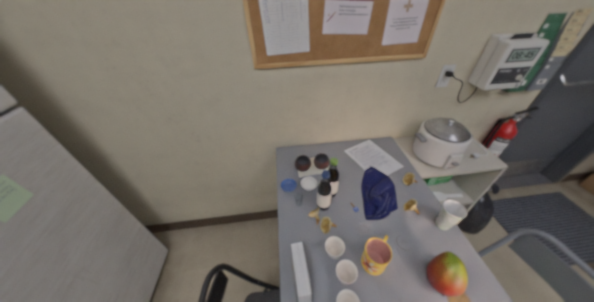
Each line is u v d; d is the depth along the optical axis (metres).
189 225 1.637
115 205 1.075
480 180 1.256
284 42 0.864
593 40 1.174
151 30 0.789
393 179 1.027
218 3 0.762
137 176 1.249
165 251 1.450
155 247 1.351
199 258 1.481
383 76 1.031
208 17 0.785
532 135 1.638
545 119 1.540
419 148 1.120
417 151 1.139
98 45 0.799
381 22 0.862
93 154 1.111
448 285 0.602
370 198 0.929
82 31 0.764
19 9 0.704
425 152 1.089
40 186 0.760
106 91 0.911
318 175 1.057
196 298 1.299
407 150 1.218
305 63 0.926
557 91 1.381
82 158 1.118
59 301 0.786
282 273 0.718
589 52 1.220
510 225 1.614
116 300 1.029
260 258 1.473
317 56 0.918
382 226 0.841
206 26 0.803
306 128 1.177
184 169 1.260
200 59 0.876
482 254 0.921
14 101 0.708
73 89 0.889
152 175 1.259
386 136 1.294
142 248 1.236
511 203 1.762
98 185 0.990
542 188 1.881
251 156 1.260
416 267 0.723
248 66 0.919
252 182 1.412
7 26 0.729
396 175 1.046
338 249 0.767
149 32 0.792
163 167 1.229
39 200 0.753
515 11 0.910
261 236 1.595
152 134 1.078
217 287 0.722
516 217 1.667
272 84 0.985
